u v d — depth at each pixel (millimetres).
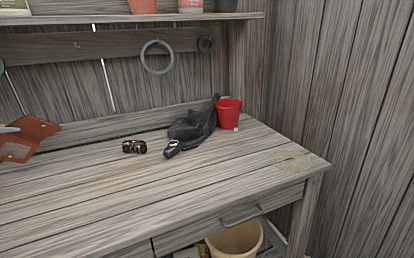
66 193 595
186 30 853
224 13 750
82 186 620
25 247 449
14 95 761
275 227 1485
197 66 989
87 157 761
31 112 800
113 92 886
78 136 839
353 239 898
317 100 917
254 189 582
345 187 879
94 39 742
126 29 820
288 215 1277
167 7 792
